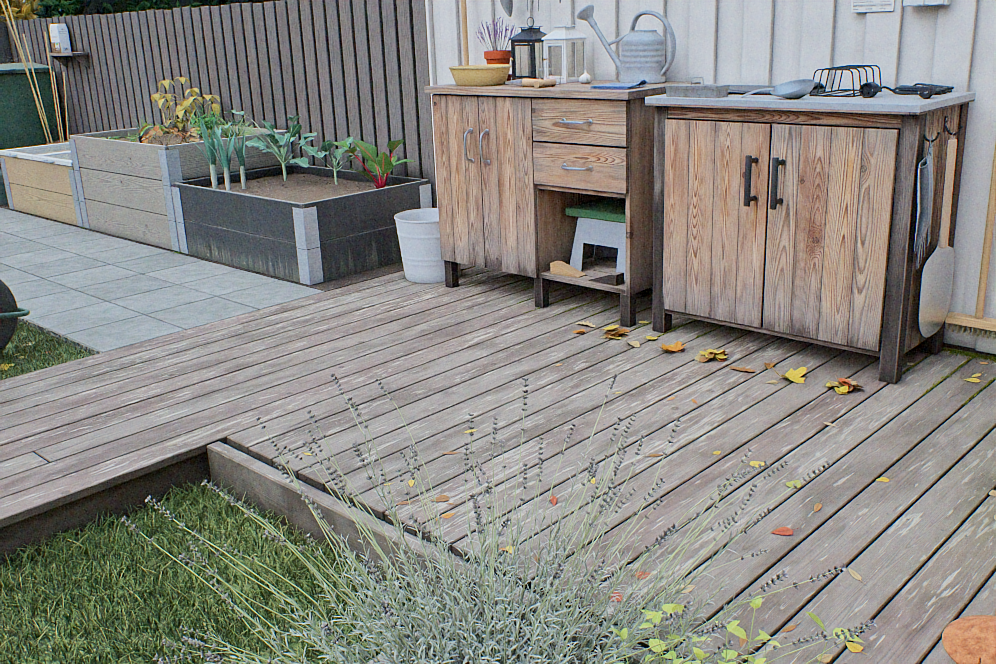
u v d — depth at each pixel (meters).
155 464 2.764
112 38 7.005
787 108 3.071
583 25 4.145
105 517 2.703
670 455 2.668
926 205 2.894
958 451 2.619
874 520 2.288
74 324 4.114
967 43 3.103
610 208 3.973
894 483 2.460
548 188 3.874
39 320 4.194
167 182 5.280
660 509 2.380
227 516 2.685
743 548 2.194
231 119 6.187
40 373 3.529
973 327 3.220
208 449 2.865
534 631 1.689
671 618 1.356
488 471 2.618
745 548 2.193
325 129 5.536
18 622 2.225
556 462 2.653
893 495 2.400
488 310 4.067
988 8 3.056
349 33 5.181
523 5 4.315
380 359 3.528
